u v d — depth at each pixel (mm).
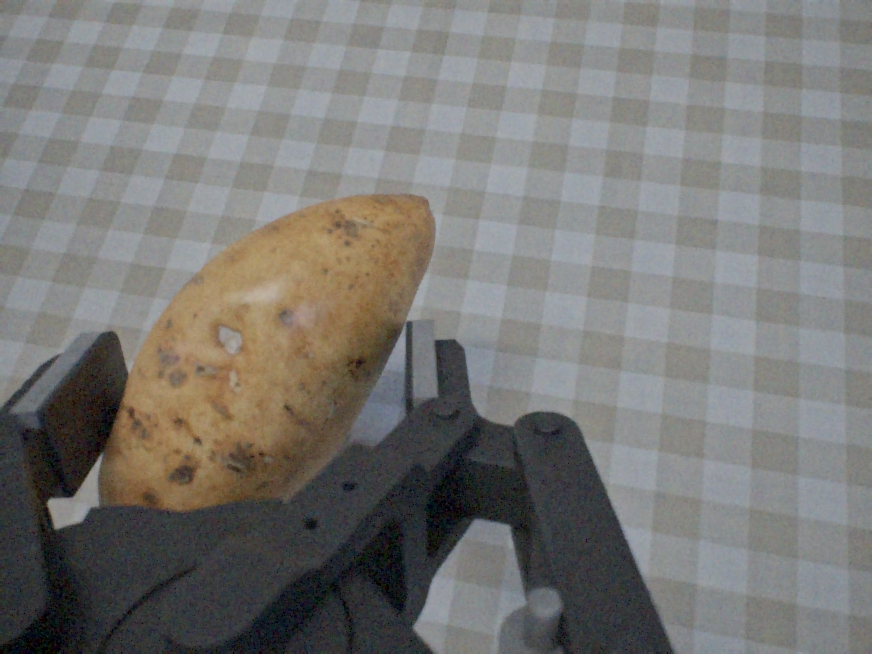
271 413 152
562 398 227
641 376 228
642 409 224
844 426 217
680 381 227
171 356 152
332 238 159
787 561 204
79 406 151
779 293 235
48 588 90
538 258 247
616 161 260
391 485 106
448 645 203
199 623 81
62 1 314
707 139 260
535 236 251
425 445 122
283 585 86
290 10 302
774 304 234
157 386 152
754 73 270
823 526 207
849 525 206
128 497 155
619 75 275
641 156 260
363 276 159
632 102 269
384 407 231
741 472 214
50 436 139
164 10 307
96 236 265
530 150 265
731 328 232
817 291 234
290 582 86
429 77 282
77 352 157
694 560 206
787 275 237
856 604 198
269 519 100
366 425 229
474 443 131
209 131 280
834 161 253
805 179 251
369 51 289
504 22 290
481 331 239
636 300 238
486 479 128
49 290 258
